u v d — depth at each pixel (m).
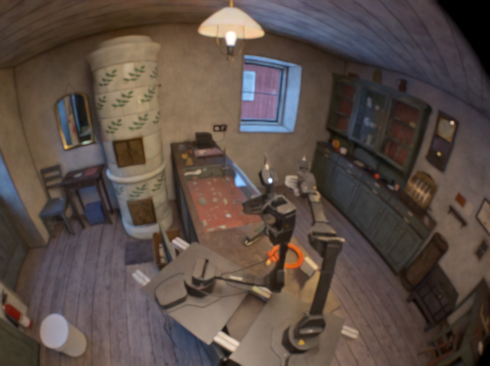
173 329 1.455
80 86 1.589
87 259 1.979
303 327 0.518
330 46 1.565
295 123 2.612
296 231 2.423
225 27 0.864
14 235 1.677
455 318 0.636
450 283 0.861
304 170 0.807
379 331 1.200
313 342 0.514
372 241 2.072
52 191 2.225
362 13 0.486
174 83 1.924
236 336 0.669
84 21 0.837
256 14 1.123
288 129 2.789
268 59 1.970
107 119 1.425
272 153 2.868
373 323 1.293
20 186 1.588
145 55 1.201
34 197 1.900
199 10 1.108
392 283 1.615
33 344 0.926
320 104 2.490
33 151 1.791
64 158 2.033
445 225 1.089
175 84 1.935
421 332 0.956
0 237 1.382
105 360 1.139
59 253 1.996
